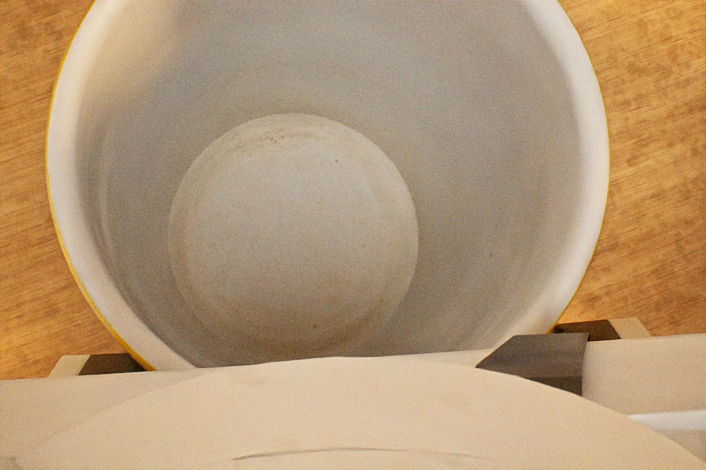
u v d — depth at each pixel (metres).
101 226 0.276
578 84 0.248
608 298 0.352
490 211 0.306
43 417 0.194
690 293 0.354
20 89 0.347
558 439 0.099
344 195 0.343
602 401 0.185
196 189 0.340
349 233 0.342
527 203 0.282
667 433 0.179
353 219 0.342
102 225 0.279
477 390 0.106
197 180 0.341
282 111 0.342
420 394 0.103
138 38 0.266
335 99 0.336
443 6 0.277
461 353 0.210
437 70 0.303
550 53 0.252
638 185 0.357
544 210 0.269
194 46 0.297
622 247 0.354
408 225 0.343
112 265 0.275
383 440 0.093
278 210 0.341
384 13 0.294
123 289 0.276
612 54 0.361
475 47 0.282
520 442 0.096
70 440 0.109
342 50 0.316
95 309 0.236
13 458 0.180
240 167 0.342
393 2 0.287
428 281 0.332
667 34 0.363
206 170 0.341
